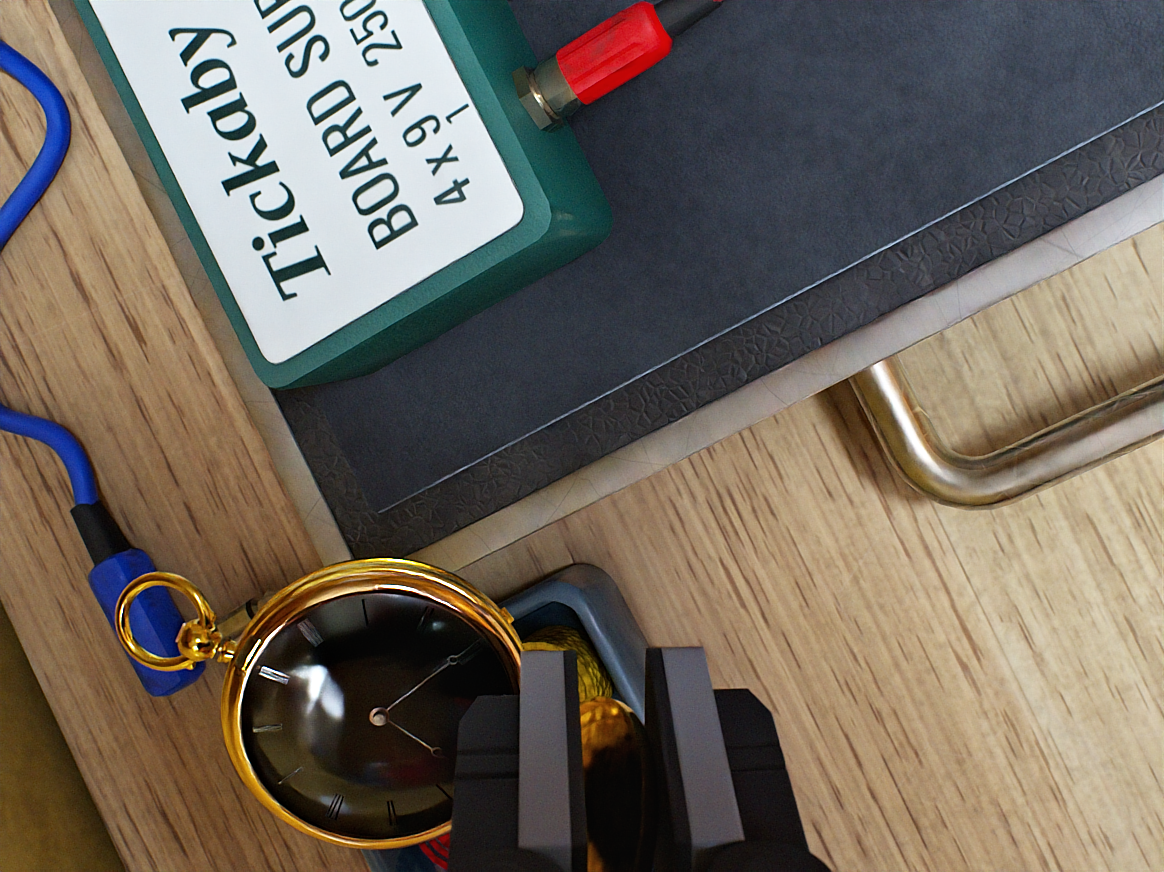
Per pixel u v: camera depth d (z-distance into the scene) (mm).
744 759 150
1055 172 232
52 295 333
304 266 232
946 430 272
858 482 278
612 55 223
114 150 323
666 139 248
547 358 259
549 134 234
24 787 339
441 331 257
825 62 237
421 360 267
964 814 279
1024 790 275
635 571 295
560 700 153
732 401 253
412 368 268
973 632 275
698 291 249
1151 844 269
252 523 323
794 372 249
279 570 322
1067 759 272
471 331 263
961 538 273
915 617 278
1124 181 229
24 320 336
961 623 275
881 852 286
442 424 268
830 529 281
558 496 265
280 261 233
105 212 325
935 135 233
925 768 281
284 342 234
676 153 247
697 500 289
